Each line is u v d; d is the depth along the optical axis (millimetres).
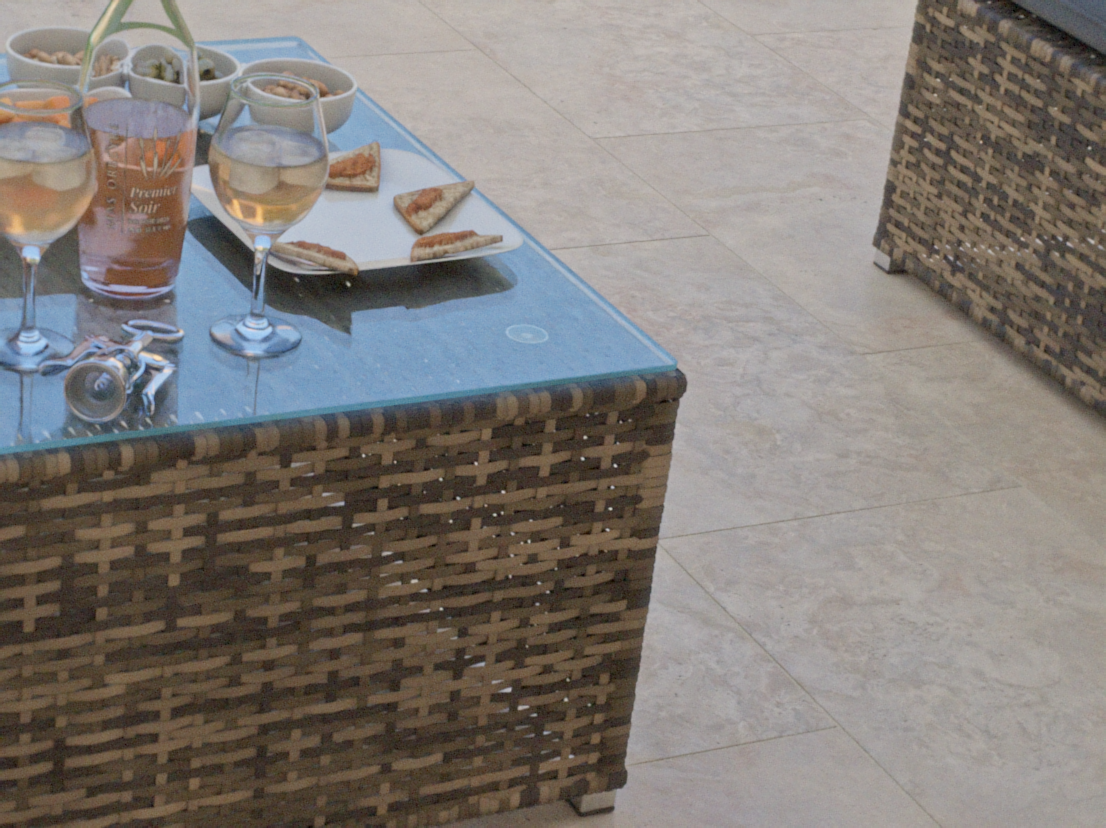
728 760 2218
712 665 2345
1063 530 2637
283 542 1875
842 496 2647
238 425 1831
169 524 1826
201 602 1865
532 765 2072
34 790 1869
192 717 1907
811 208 3294
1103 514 2676
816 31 3893
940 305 3081
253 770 1952
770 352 2918
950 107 2993
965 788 2221
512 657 2015
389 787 2016
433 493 1917
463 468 1920
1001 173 2928
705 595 2449
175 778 1922
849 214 3291
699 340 2924
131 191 1918
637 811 2140
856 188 3369
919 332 3009
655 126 3478
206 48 2301
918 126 3053
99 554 1810
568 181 3280
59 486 1776
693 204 3262
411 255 2034
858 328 2999
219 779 1939
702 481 2641
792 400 2821
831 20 3943
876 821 2165
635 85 3604
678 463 2668
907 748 2264
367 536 1907
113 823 2047
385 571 1929
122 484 1796
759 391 2831
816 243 3199
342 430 1857
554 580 2002
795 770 2217
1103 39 2765
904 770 2235
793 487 2651
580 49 3706
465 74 3567
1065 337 2863
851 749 2254
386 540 1914
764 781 2197
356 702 1969
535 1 3864
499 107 3474
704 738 2243
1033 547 2599
